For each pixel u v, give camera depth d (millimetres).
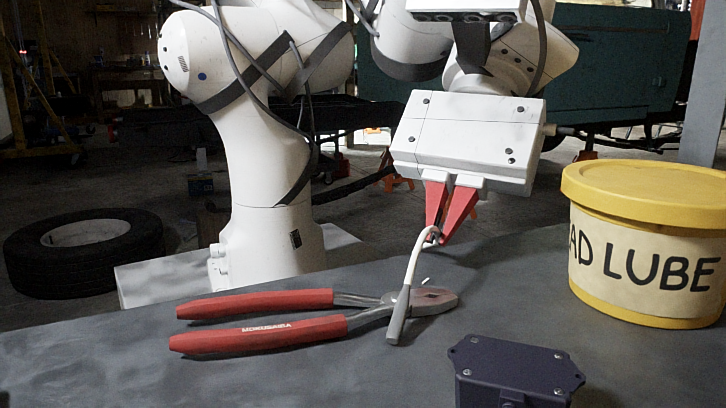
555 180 4162
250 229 633
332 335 312
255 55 555
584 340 312
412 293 357
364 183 2808
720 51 463
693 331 320
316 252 691
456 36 396
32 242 2227
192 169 4622
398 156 442
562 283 391
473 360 248
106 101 8160
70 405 255
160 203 3566
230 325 333
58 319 1993
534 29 386
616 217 316
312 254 679
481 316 343
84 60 7860
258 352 302
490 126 414
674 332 320
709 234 292
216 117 586
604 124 3633
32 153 4446
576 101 2746
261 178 608
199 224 2455
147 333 323
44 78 7177
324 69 612
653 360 291
